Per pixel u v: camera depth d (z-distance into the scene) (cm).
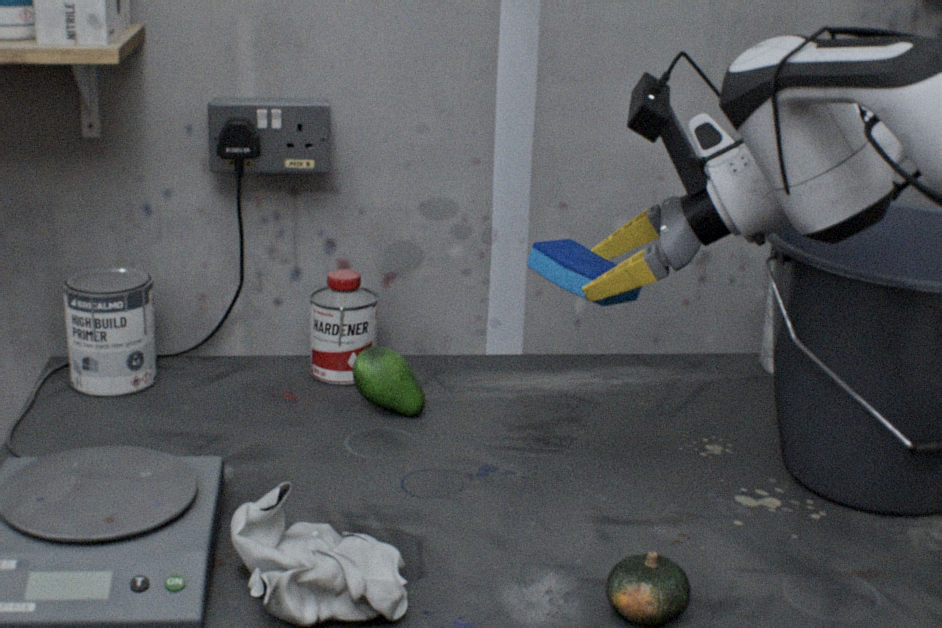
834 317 121.8
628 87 158.0
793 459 133.8
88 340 148.1
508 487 132.7
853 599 114.1
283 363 162.6
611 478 135.4
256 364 161.9
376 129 156.6
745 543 123.2
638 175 162.0
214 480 122.0
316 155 152.2
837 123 103.4
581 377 161.7
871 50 93.4
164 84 152.1
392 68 154.2
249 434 142.4
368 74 154.2
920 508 127.8
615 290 119.2
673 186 163.0
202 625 104.7
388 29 152.6
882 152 90.1
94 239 157.7
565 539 122.9
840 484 128.9
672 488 133.7
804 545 123.2
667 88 121.1
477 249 163.3
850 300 119.9
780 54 102.5
